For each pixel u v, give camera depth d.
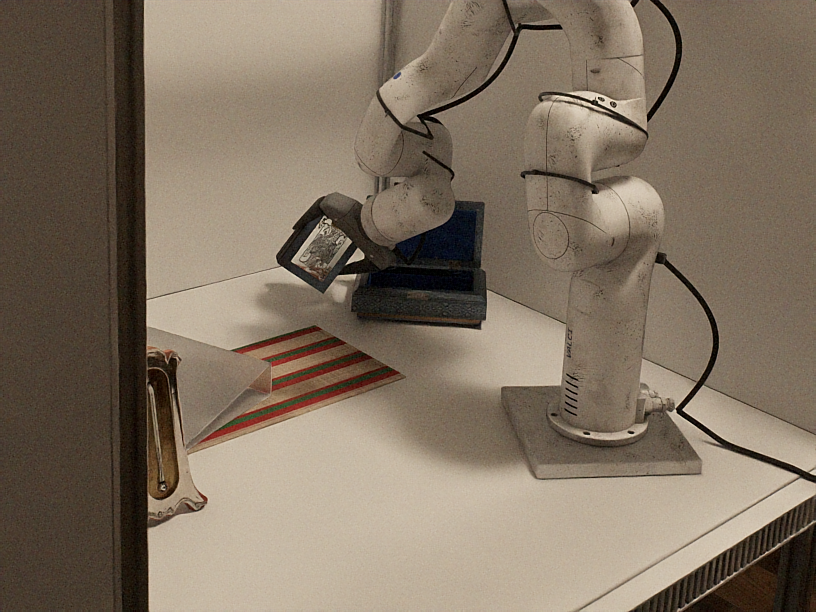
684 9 1.552
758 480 1.368
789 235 1.475
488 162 1.871
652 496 1.324
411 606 1.116
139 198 0.707
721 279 1.561
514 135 1.820
